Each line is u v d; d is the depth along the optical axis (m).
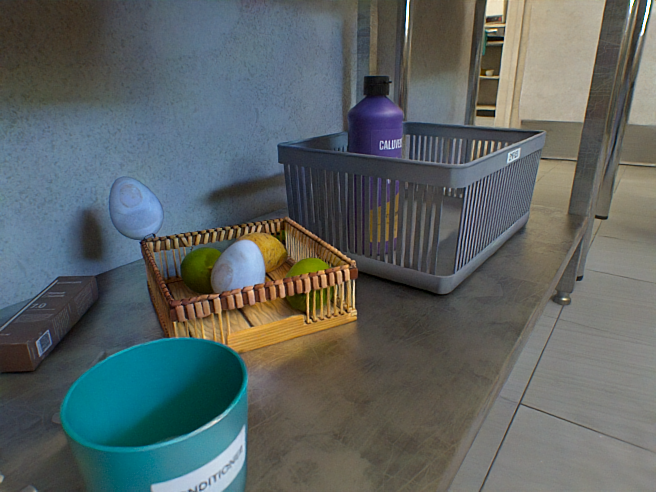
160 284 0.458
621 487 0.555
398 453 0.348
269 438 0.362
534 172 0.808
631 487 0.555
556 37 2.396
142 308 0.562
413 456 0.345
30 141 0.596
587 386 0.732
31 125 0.593
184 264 0.555
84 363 0.456
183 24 0.746
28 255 0.620
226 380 0.336
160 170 0.763
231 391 0.334
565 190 1.925
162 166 0.765
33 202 0.613
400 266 0.609
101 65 0.651
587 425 0.652
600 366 0.782
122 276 0.650
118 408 0.328
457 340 0.493
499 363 0.454
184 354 0.343
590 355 0.812
